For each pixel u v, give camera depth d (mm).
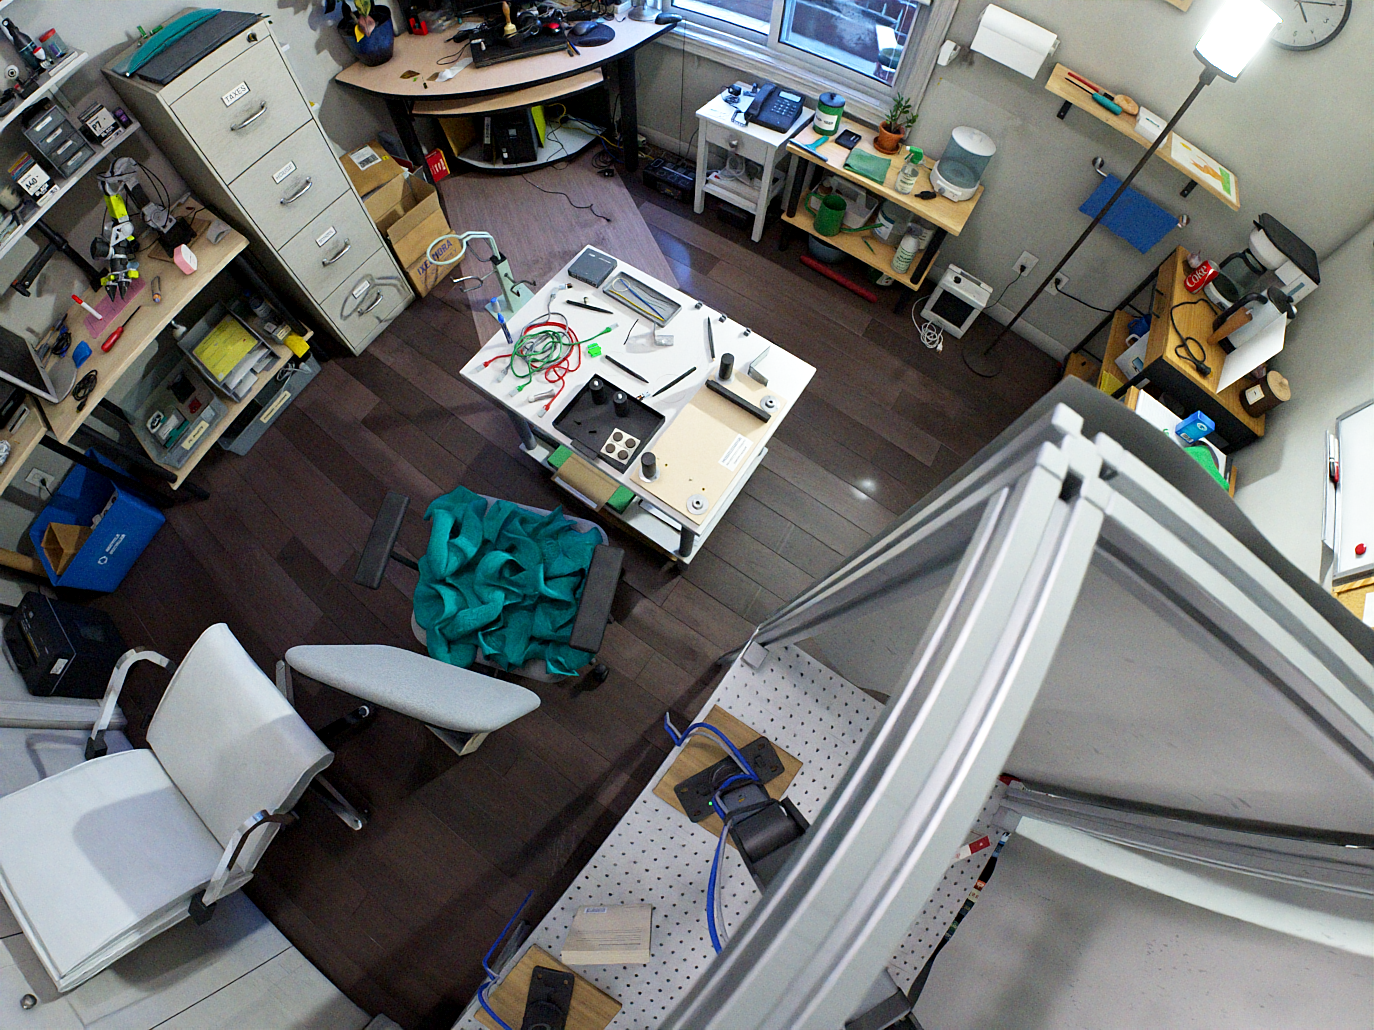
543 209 2490
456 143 2469
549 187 2550
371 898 1449
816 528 1936
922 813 171
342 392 2120
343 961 1358
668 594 1847
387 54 1824
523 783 1616
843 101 1775
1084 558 196
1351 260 988
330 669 802
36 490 1594
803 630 698
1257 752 324
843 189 2216
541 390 1323
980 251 2087
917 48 1592
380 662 948
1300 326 1163
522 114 2219
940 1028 658
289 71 1226
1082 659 406
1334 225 1026
